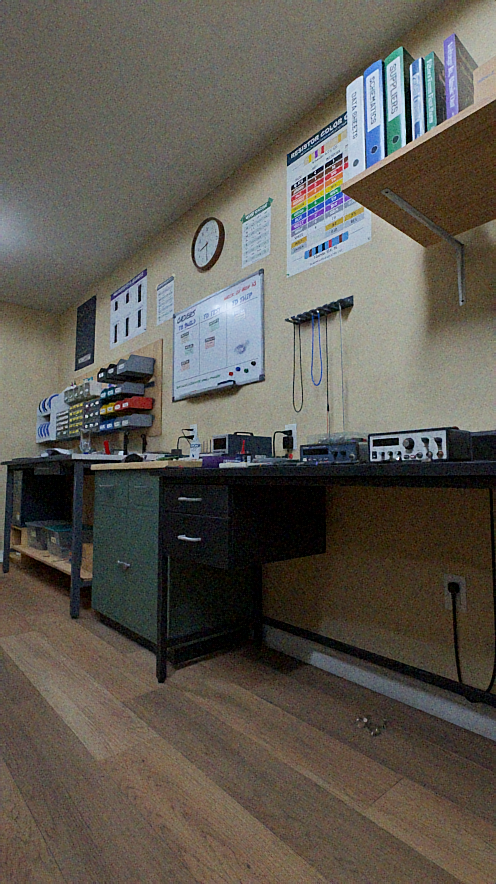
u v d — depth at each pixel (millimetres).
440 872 874
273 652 1964
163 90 1933
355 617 1705
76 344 4170
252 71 1843
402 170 1110
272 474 1234
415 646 1519
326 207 1931
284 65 1817
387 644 1598
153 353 3009
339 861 900
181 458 2233
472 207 1264
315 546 1682
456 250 1487
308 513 1669
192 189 2601
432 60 1058
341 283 1847
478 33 1474
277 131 2165
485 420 1389
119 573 2172
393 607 1588
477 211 1284
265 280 2207
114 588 2204
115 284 3575
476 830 977
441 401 1498
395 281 1656
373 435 1284
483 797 1077
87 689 1629
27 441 4304
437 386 1512
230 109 2034
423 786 1115
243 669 1793
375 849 928
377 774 1161
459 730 1359
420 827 986
